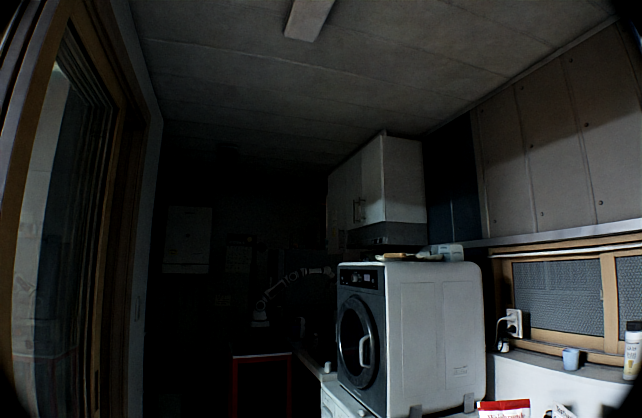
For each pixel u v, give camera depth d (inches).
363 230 84.44
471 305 48.09
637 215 34.56
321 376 62.59
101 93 39.01
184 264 113.35
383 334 43.79
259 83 58.49
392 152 77.38
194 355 116.39
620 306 38.02
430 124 75.13
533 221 50.01
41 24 20.94
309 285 106.09
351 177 92.32
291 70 54.54
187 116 71.26
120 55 37.27
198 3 39.08
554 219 46.31
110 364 46.86
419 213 76.57
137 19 41.05
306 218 140.71
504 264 58.79
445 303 46.64
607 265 39.71
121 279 50.07
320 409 63.99
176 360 114.02
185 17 41.44
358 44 47.76
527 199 51.31
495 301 57.42
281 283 88.41
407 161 78.30
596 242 40.70
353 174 91.07
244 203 133.27
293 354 87.77
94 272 37.88
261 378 122.37
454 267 48.72
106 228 40.62
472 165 64.14
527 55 48.06
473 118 64.39
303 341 83.72
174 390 101.50
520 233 52.22
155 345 112.73
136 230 53.97
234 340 122.03
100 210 39.60
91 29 29.28
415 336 44.08
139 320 59.92
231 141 86.49
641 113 33.94
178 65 52.34
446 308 46.54
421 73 54.90
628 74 35.25
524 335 52.89
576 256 45.41
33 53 20.47
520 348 50.51
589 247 43.52
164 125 75.63
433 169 76.30
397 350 42.88
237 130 79.07
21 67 20.02
